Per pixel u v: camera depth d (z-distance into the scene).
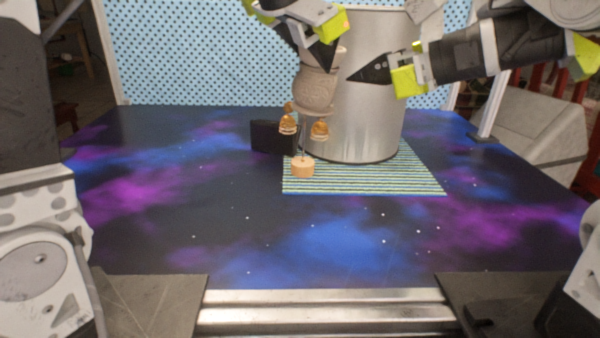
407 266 0.435
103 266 0.419
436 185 0.623
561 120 1.191
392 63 0.335
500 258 0.454
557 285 0.273
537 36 0.277
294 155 0.715
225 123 0.896
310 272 0.420
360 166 0.685
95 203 0.542
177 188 0.591
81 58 4.560
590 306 0.245
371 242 0.476
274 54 0.975
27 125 0.170
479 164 0.716
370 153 0.680
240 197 0.571
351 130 0.651
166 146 0.751
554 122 1.204
